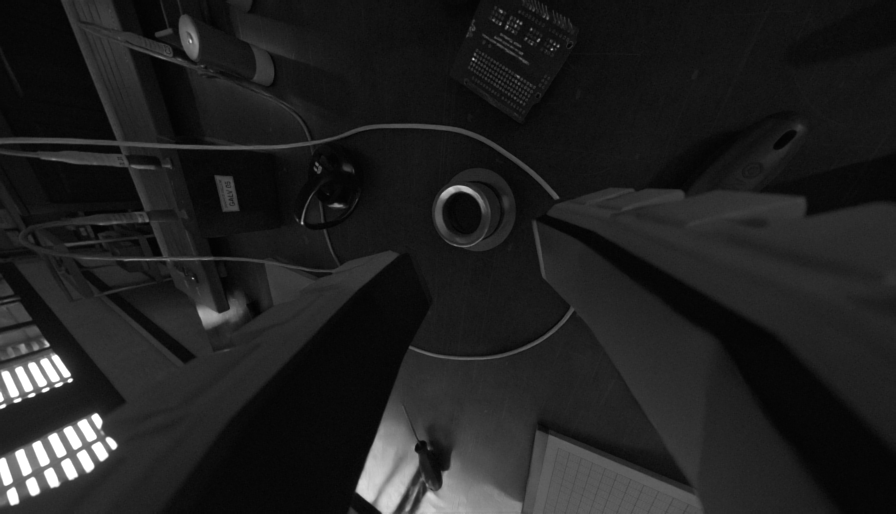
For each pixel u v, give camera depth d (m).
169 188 0.373
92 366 1.443
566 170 0.160
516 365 0.226
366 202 0.245
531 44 0.139
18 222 2.361
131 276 2.436
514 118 0.154
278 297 0.371
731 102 0.120
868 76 0.101
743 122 0.120
